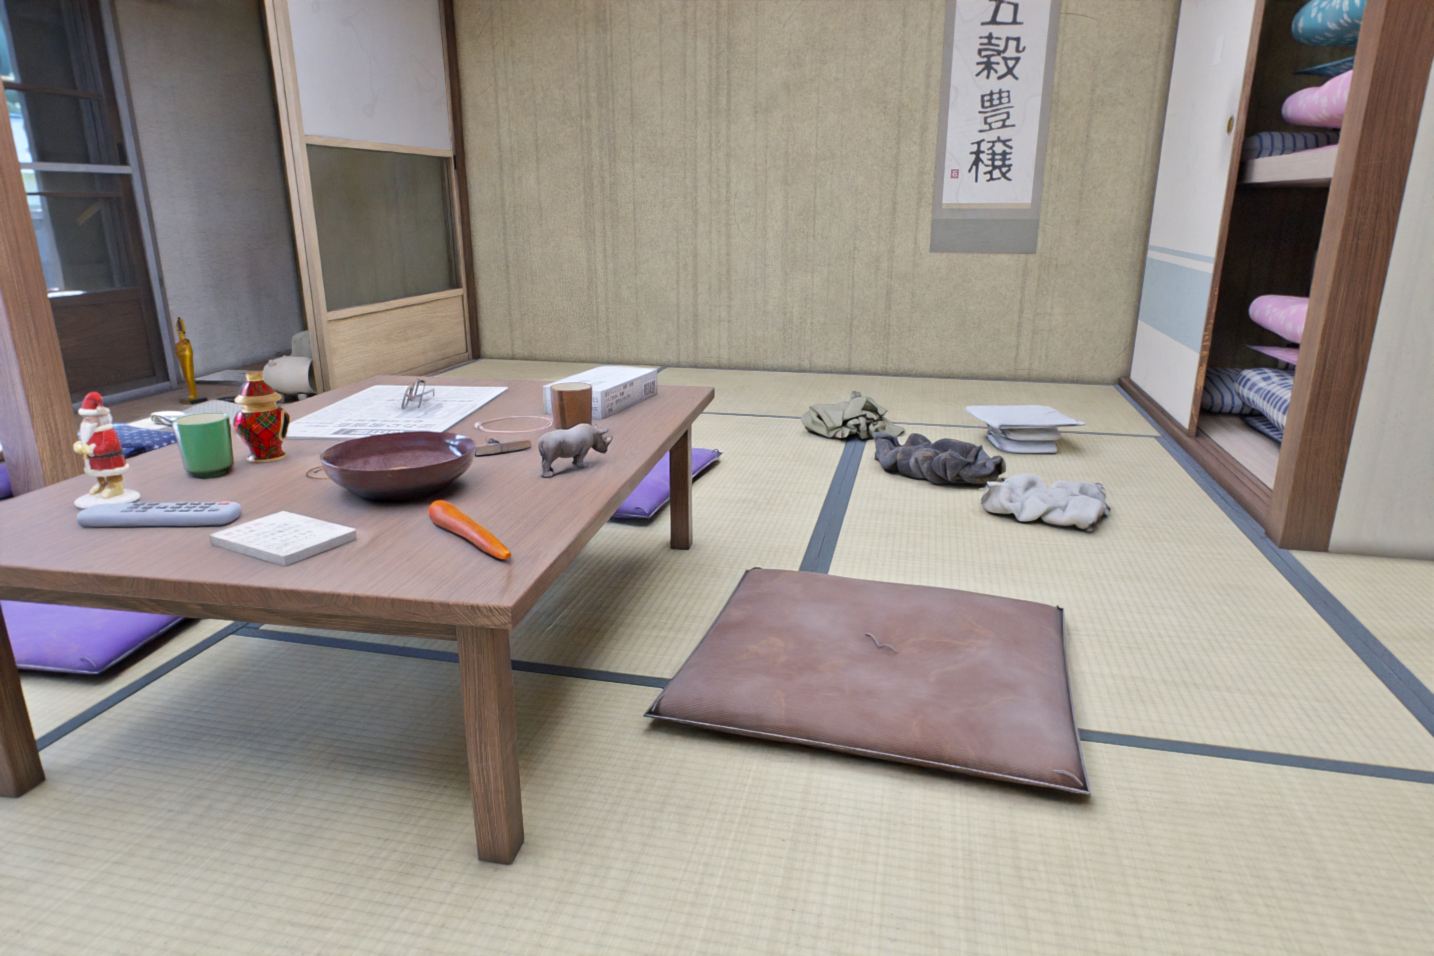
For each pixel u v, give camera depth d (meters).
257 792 1.085
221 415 1.234
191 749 1.171
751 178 3.619
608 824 1.029
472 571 0.902
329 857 0.977
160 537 0.995
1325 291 1.710
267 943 0.864
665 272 3.812
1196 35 2.806
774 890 0.930
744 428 2.838
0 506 1.097
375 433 1.420
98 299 3.154
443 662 1.392
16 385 2.042
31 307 2.044
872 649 1.347
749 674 1.229
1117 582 1.684
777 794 1.081
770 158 3.580
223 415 1.232
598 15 3.577
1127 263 3.389
